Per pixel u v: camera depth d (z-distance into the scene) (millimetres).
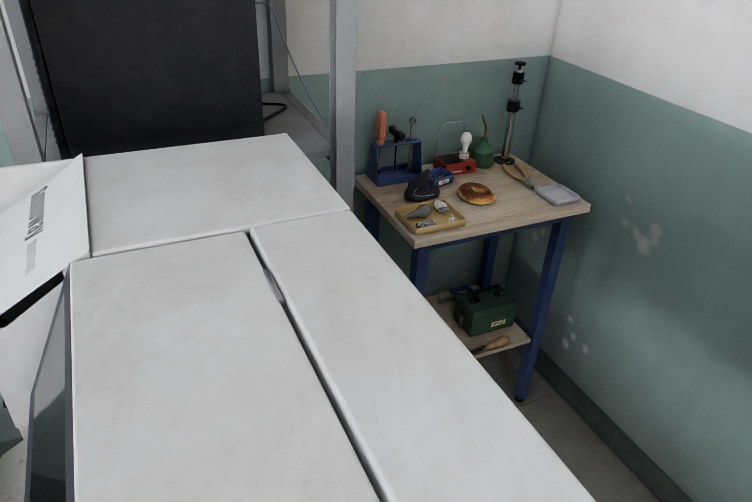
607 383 1874
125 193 763
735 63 1296
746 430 1447
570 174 1844
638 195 1613
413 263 1530
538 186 1718
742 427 1456
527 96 1874
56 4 894
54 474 666
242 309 573
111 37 947
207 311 568
